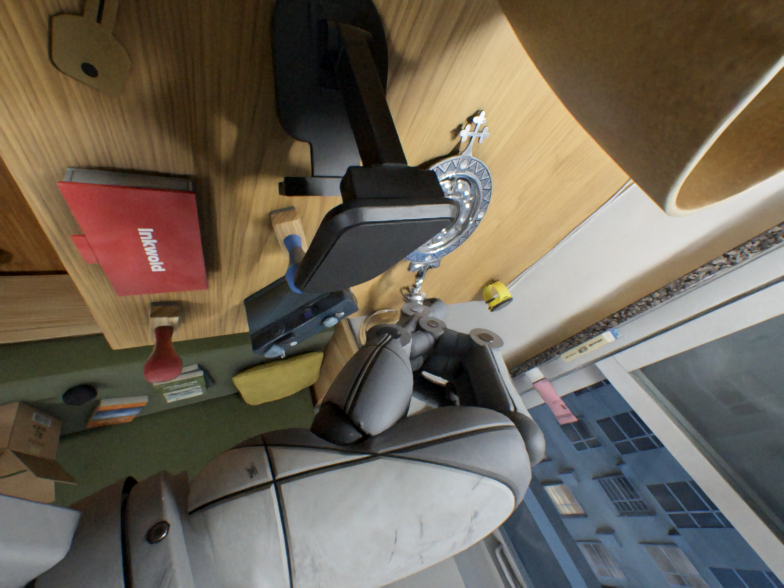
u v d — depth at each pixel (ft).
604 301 1.611
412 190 0.357
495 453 0.266
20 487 2.798
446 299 1.725
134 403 3.310
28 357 2.502
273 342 0.850
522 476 0.275
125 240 0.562
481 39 0.568
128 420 3.622
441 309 0.556
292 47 0.409
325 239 0.350
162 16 0.383
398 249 0.459
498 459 0.265
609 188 1.349
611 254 1.571
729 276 1.440
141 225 0.550
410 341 0.408
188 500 0.219
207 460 4.102
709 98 0.194
